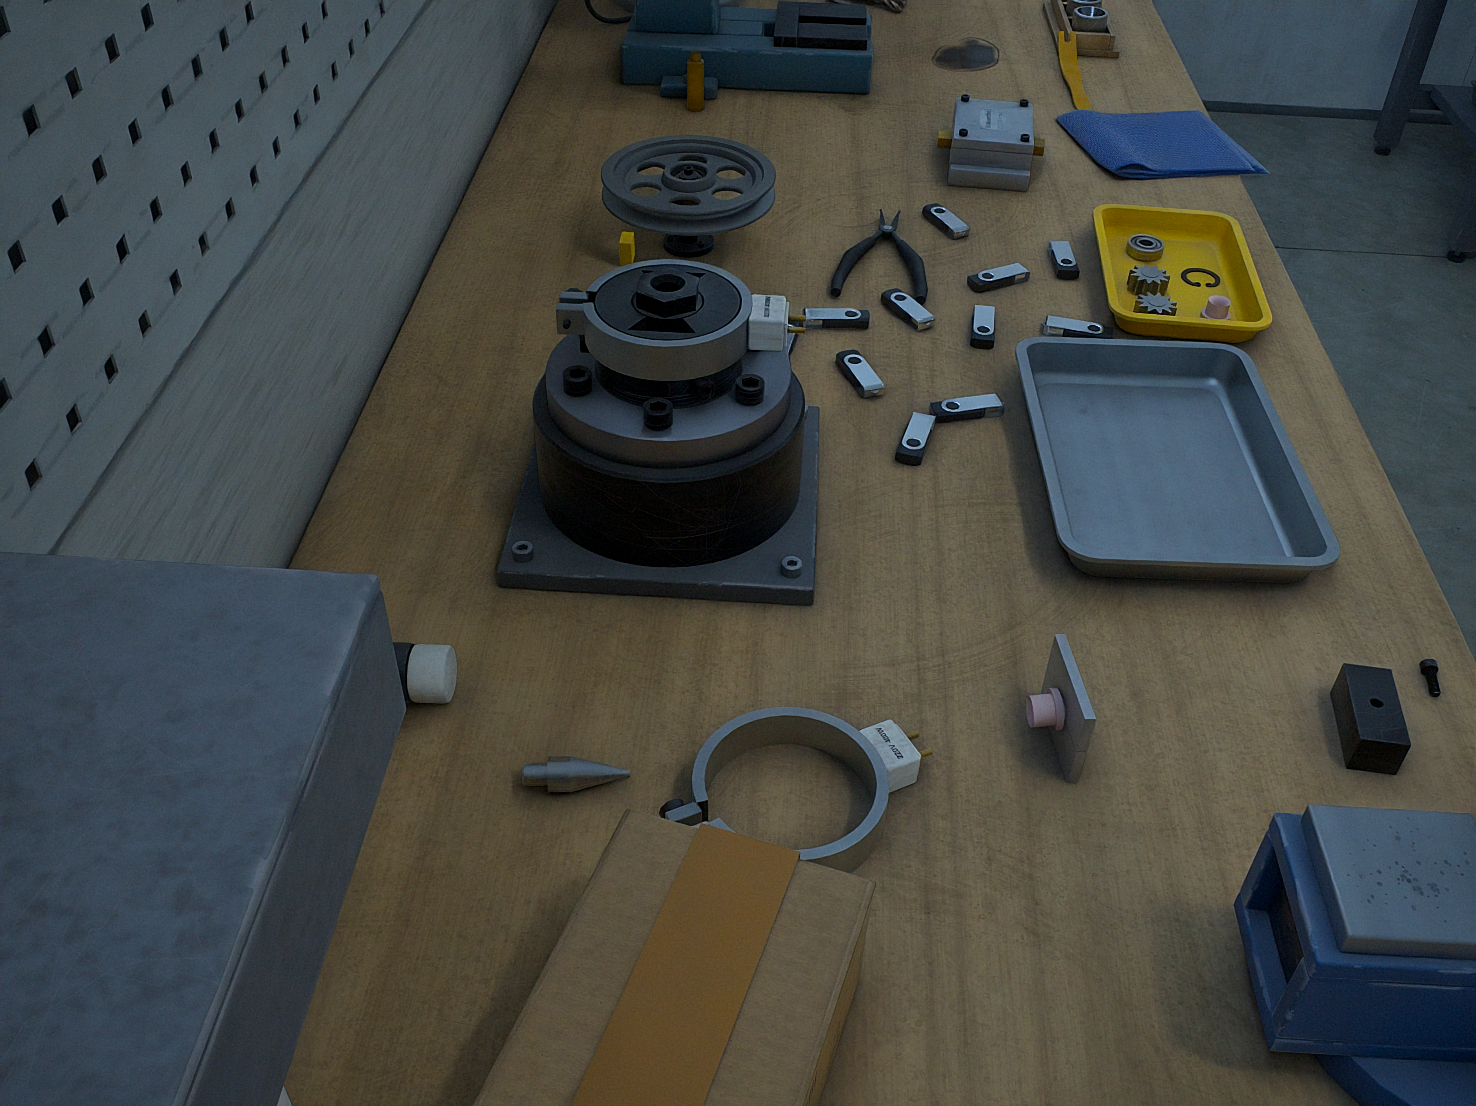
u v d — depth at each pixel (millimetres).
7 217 506
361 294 1006
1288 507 917
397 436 984
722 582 848
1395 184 3258
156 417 690
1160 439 993
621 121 1405
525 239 1210
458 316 1110
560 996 559
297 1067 616
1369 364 2646
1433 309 2811
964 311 1128
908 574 879
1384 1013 578
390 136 1052
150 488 688
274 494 858
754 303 833
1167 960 666
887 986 653
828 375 1052
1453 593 2142
